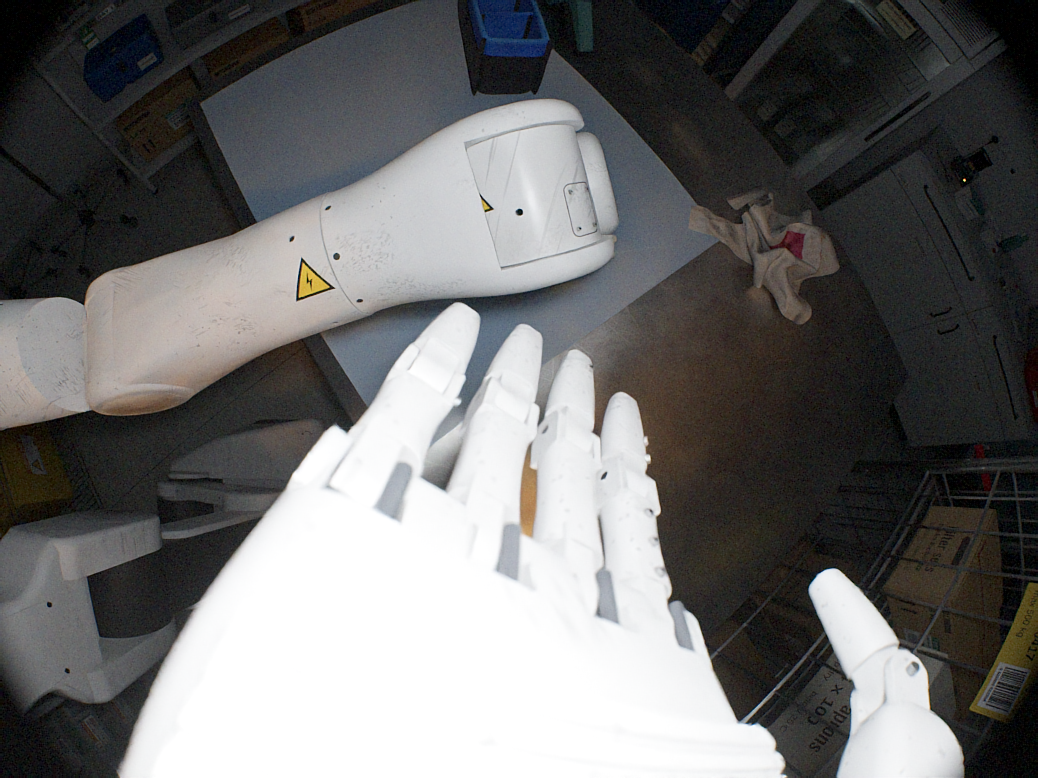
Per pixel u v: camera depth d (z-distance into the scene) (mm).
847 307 669
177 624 1162
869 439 640
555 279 213
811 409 620
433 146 188
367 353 514
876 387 660
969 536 480
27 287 1085
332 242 200
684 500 560
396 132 560
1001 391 1080
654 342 582
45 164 963
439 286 219
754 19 1260
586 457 100
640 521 94
